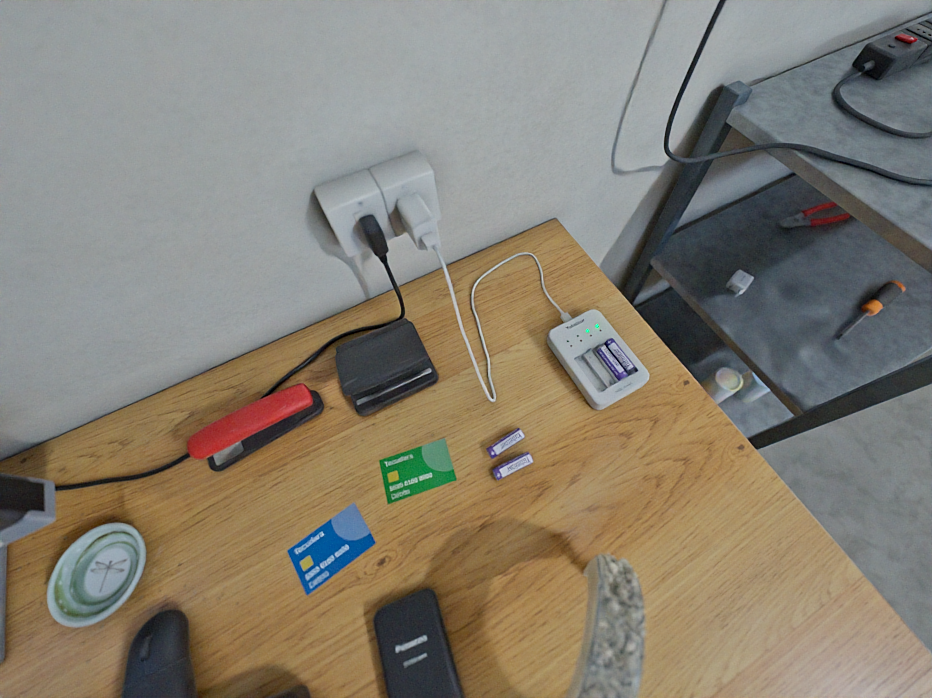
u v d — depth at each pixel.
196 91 0.321
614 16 0.449
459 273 0.643
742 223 0.978
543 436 0.517
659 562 0.448
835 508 1.145
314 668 0.411
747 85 0.670
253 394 0.554
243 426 0.474
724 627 0.419
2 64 0.261
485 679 0.403
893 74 0.646
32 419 0.495
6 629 0.433
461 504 0.481
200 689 0.405
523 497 0.483
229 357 0.578
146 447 0.522
